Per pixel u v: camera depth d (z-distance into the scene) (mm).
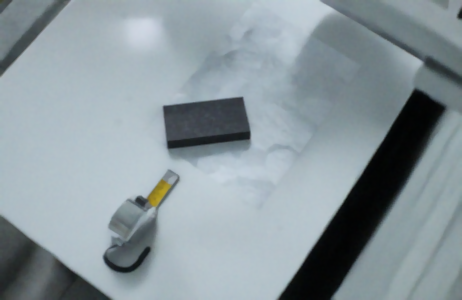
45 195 916
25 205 910
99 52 1013
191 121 950
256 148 950
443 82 288
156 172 933
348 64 1008
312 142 955
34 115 967
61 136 954
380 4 277
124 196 918
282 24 1037
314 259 1725
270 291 865
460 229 431
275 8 1049
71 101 978
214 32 1029
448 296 351
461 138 700
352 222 1677
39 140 951
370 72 1003
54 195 917
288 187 926
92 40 1021
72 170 933
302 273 1709
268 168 937
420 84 301
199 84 991
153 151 946
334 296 938
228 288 866
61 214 905
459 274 359
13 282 1686
